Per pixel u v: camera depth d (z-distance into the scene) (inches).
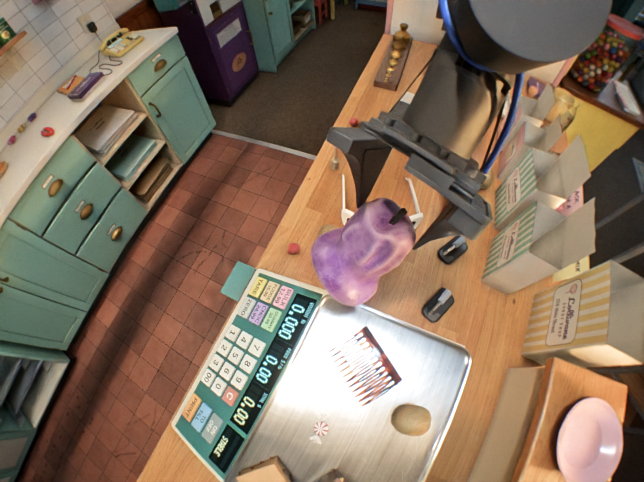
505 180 18.75
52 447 47.48
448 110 5.57
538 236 15.34
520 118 18.46
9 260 37.82
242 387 15.35
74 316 54.70
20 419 43.54
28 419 46.86
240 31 73.08
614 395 8.20
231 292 20.27
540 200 14.31
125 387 52.77
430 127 5.99
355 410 12.35
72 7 43.61
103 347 57.80
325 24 105.43
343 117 27.24
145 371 53.88
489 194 20.61
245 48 78.72
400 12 30.89
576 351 10.10
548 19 2.34
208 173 75.15
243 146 77.38
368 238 9.82
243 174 72.69
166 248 66.80
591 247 9.39
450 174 5.53
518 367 14.45
